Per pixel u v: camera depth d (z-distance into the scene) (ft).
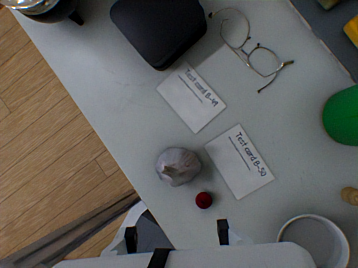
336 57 1.307
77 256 4.581
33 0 1.219
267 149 1.381
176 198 1.455
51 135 4.675
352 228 1.317
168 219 1.461
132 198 3.137
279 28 1.377
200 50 1.440
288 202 1.363
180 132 1.454
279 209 1.370
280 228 1.369
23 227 4.744
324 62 1.342
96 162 4.541
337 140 1.256
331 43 1.307
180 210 1.451
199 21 1.277
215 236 1.420
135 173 1.493
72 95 1.556
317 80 1.346
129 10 1.322
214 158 1.417
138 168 1.491
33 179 4.723
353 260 1.316
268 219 1.378
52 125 4.674
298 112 1.359
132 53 1.500
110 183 4.499
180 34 1.286
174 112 1.460
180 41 1.296
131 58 1.501
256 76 1.392
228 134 1.407
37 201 4.707
